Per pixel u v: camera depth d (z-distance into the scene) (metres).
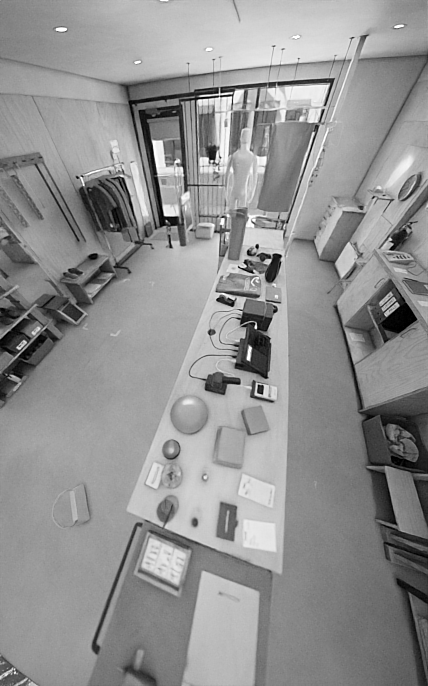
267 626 0.498
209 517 0.616
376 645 0.870
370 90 2.138
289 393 1.821
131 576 0.580
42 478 1.459
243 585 0.555
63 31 1.189
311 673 0.835
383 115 2.265
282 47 1.690
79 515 1.231
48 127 1.903
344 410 1.679
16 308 1.968
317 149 2.750
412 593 0.915
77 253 2.717
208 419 0.830
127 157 3.161
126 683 0.435
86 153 2.415
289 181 2.547
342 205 2.772
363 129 2.425
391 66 1.950
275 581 1.053
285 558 1.114
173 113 2.933
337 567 1.067
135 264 3.552
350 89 2.183
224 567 0.585
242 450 0.675
